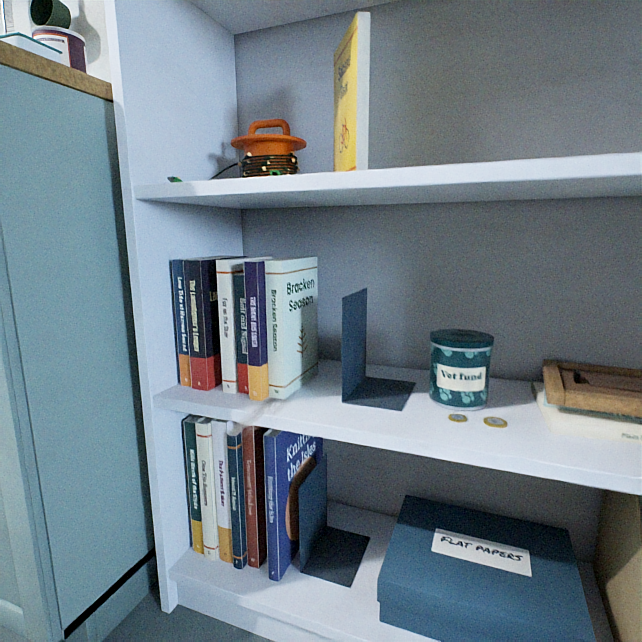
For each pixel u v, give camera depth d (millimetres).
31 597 561
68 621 590
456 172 424
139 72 572
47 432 542
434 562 612
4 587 595
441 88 655
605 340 636
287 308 605
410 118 679
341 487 856
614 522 603
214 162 736
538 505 718
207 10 678
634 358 626
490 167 412
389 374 725
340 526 797
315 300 701
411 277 726
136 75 568
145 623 691
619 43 566
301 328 656
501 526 686
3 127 470
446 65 646
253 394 614
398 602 579
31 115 497
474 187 465
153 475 661
